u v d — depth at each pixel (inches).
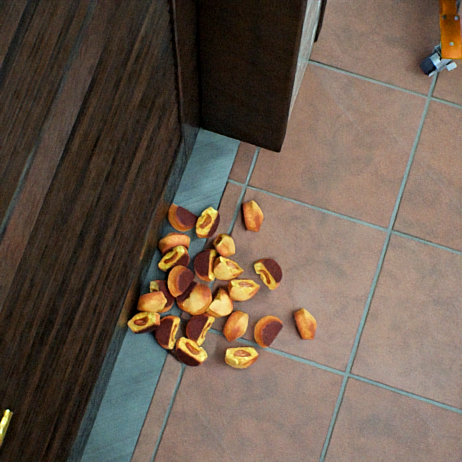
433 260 88.70
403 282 88.16
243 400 85.46
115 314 80.11
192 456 84.24
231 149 91.09
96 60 50.02
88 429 82.54
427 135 91.65
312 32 86.81
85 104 51.81
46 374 62.84
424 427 85.02
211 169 90.59
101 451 84.24
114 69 56.06
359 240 89.12
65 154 51.09
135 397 85.39
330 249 88.87
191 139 88.35
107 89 55.80
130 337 86.68
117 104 58.46
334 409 85.41
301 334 85.93
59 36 44.68
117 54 55.16
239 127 88.47
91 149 56.27
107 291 74.20
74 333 67.23
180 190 90.06
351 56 93.53
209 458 84.21
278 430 84.86
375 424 85.03
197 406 85.29
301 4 66.49
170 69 70.93
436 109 92.30
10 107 41.21
